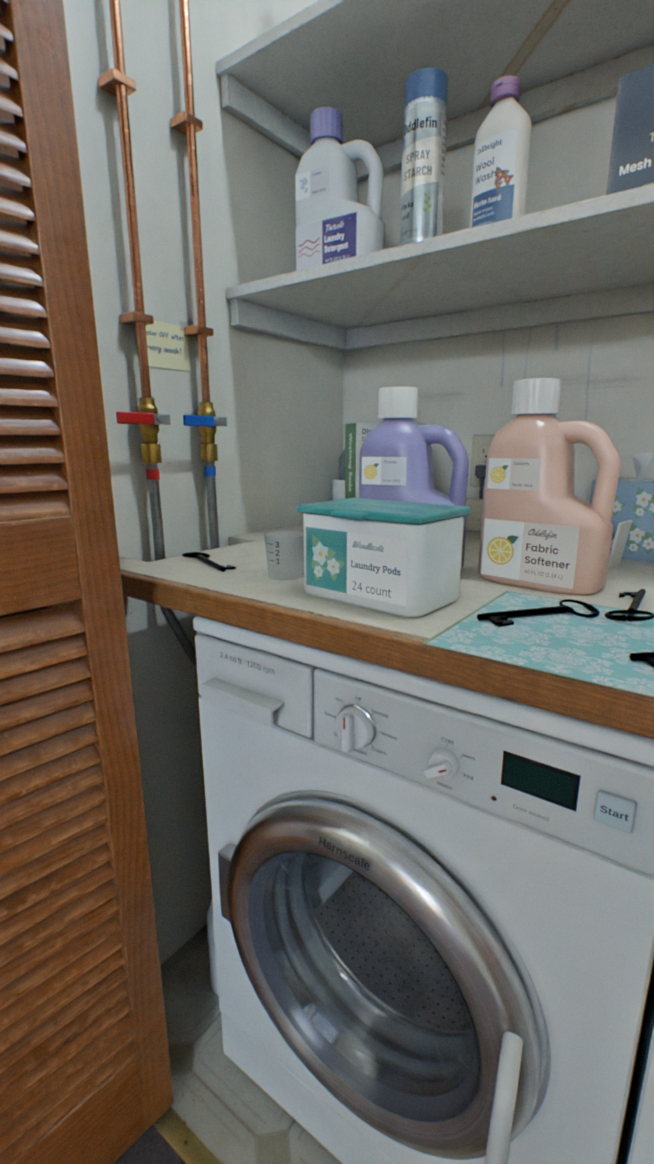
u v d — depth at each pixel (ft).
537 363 3.641
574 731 1.581
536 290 3.287
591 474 3.582
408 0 2.628
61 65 1.792
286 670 2.236
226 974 3.030
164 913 3.807
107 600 2.220
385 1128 2.227
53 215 1.847
